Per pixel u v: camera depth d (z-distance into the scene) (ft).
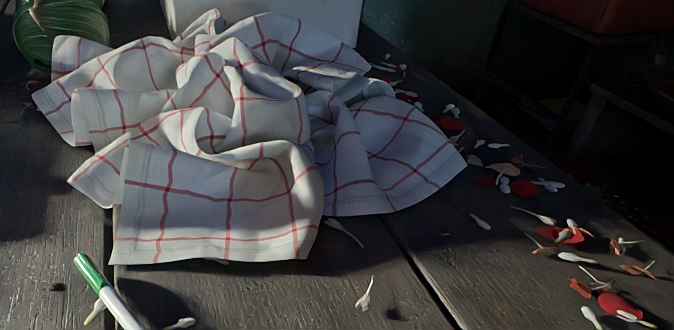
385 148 1.144
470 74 7.489
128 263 0.858
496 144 1.193
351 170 0.984
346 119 1.030
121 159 1.018
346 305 0.801
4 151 1.167
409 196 1.022
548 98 7.591
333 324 0.770
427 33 6.889
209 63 1.055
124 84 1.246
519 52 7.408
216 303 0.801
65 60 1.356
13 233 0.932
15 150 1.171
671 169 6.016
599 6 5.448
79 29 1.472
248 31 1.159
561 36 7.375
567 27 5.788
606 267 0.879
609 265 0.883
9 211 0.985
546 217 0.965
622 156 6.245
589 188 5.647
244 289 0.826
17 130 1.249
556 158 6.179
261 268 0.865
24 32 1.449
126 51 1.255
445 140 1.090
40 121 1.288
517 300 0.814
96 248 0.900
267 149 0.946
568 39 7.435
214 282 0.838
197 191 0.971
